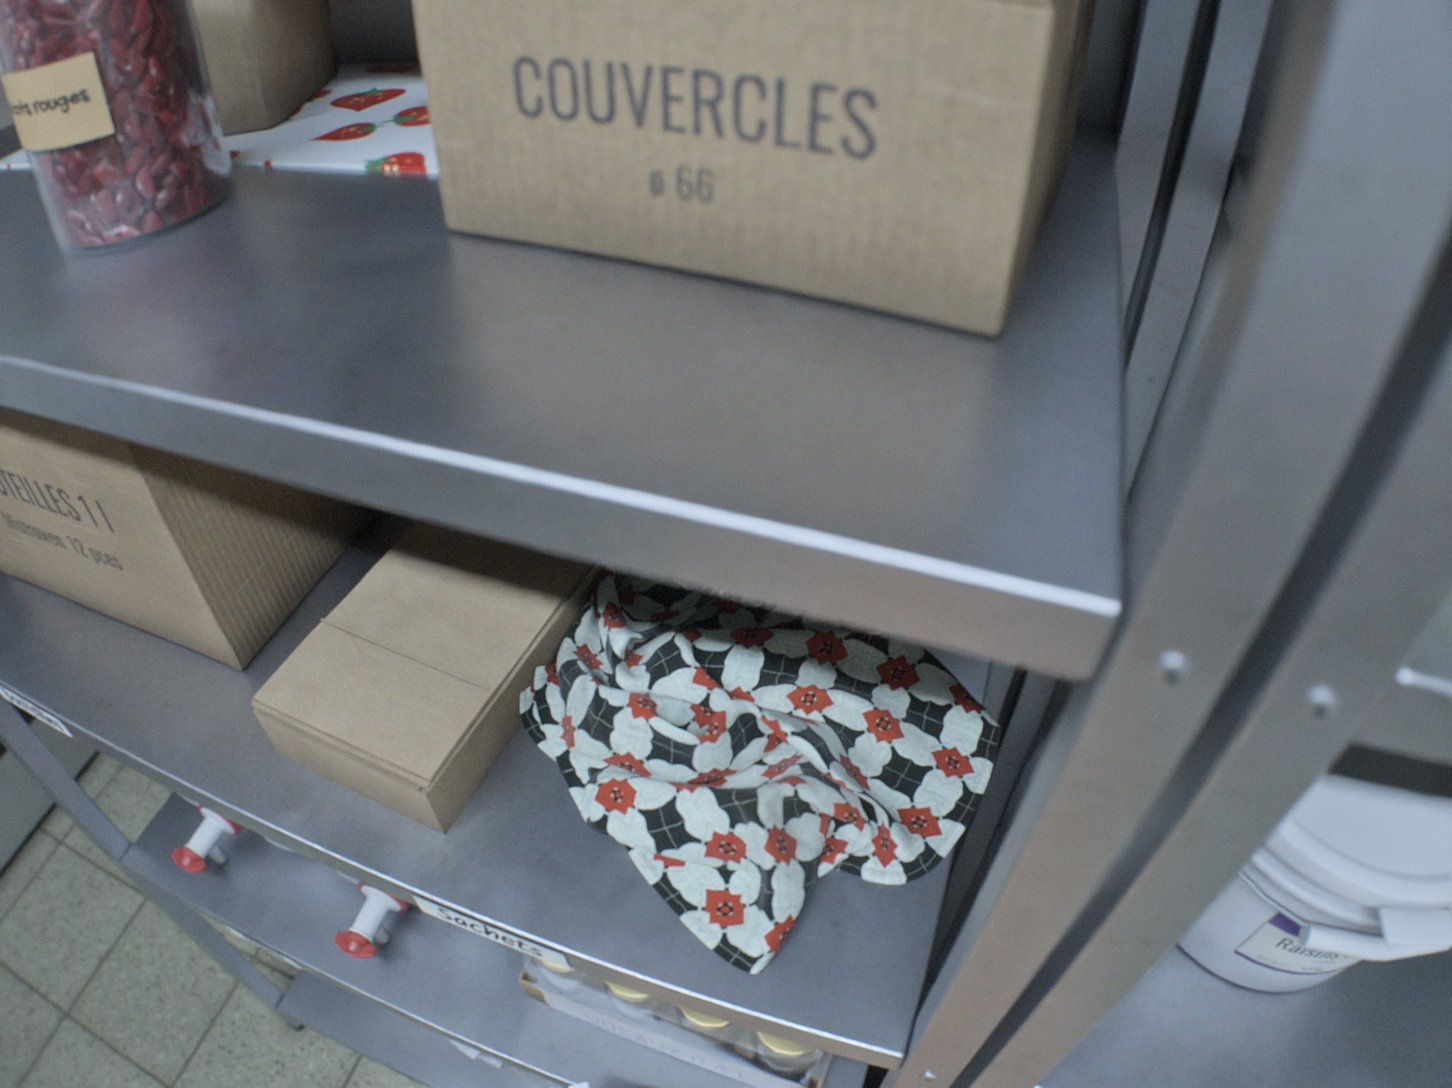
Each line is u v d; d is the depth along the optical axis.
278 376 0.288
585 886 0.551
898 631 0.244
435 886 0.545
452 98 0.327
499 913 0.534
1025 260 0.340
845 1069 0.844
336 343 0.304
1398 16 0.113
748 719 0.600
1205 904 0.283
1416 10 0.111
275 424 0.271
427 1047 1.302
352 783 0.583
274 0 0.469
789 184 0.299
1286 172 0.140
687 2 0.270
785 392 0.281
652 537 0.250
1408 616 0.185
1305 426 0.166
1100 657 0.228
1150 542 0.207
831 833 0.581
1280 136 0.146
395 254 0.359
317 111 0.534
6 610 0.701
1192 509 0.188
